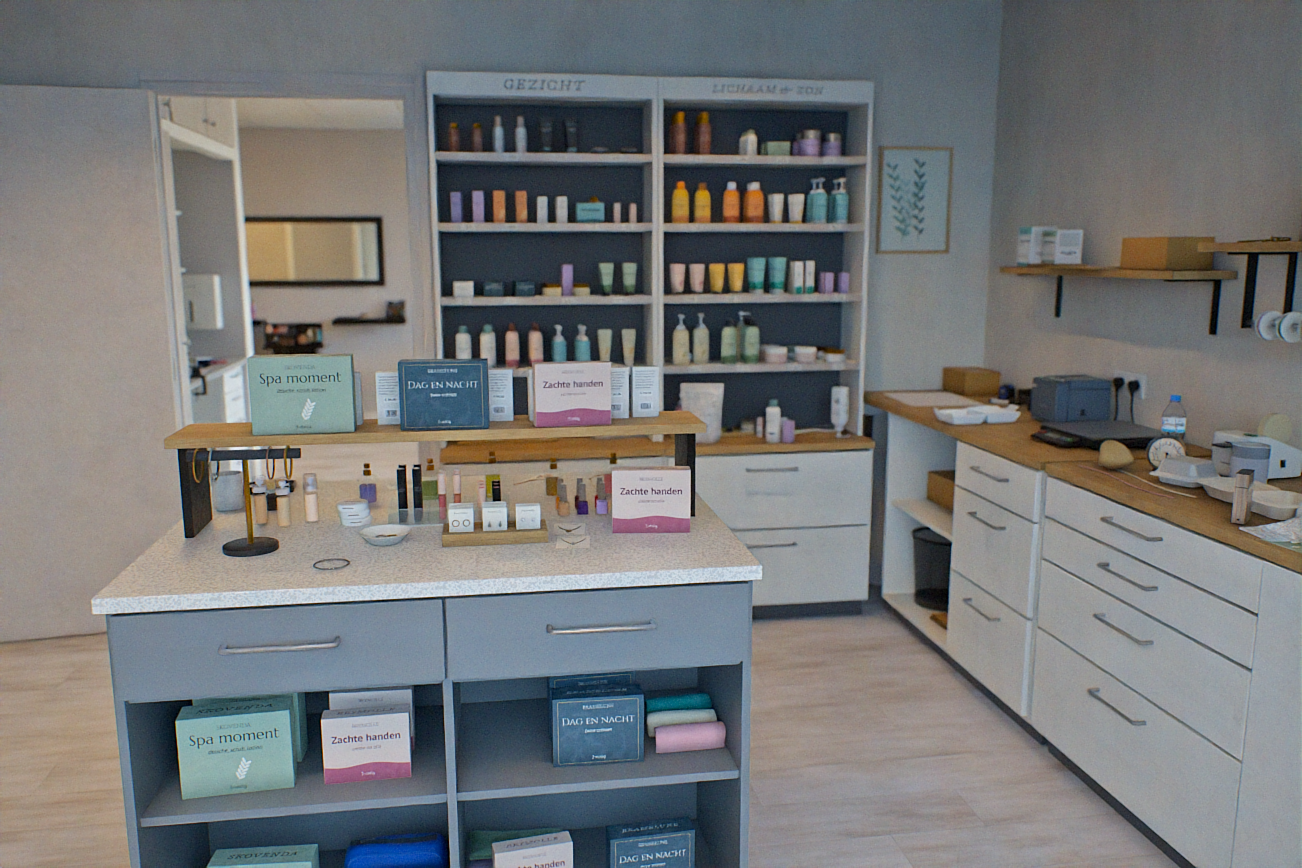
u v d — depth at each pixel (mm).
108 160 3872
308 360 2195
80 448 4009
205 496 2322
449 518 2159
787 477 4133
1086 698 2818
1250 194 3000
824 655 3911
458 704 2285
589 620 1986
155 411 4065
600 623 1990
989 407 3815
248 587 1896
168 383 4062
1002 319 4455
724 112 4231
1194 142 3228
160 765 2086
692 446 2360
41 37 3835
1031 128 4175
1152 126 3426
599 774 2118
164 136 4545
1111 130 3648
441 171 4101
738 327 4332
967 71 4396
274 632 1896
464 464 3932
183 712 2032
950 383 4505
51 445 3978
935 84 4385
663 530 2253
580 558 2070
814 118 4293
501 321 4239
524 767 2148
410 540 2203
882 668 3787
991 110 4442
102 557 4099
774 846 2655
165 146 4555
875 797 2892
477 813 2512
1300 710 2071
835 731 3291
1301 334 2625
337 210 8945
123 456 4059
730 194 4091
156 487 4113
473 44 4072
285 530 2285
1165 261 3090
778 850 2637
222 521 2364
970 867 2562
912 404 4142
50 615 4079
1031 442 3313
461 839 2218
